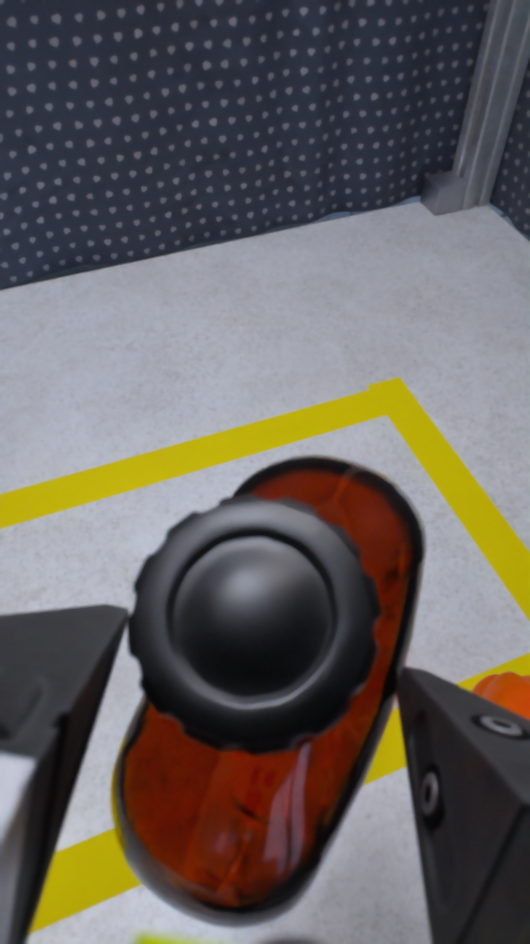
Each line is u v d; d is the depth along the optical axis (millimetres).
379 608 90
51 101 687
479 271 837
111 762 475
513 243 876
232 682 87
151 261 835
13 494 614
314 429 670
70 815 453
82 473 630
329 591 90
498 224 902
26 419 670
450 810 95
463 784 92
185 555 93
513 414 689
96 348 736
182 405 687
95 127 713
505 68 795
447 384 714
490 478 638
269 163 817
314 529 93
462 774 93
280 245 861
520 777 83
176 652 89
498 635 540
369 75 790
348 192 893
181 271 824
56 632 100
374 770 475
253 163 805
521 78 812
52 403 684
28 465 635
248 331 758
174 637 90
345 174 875
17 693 79
